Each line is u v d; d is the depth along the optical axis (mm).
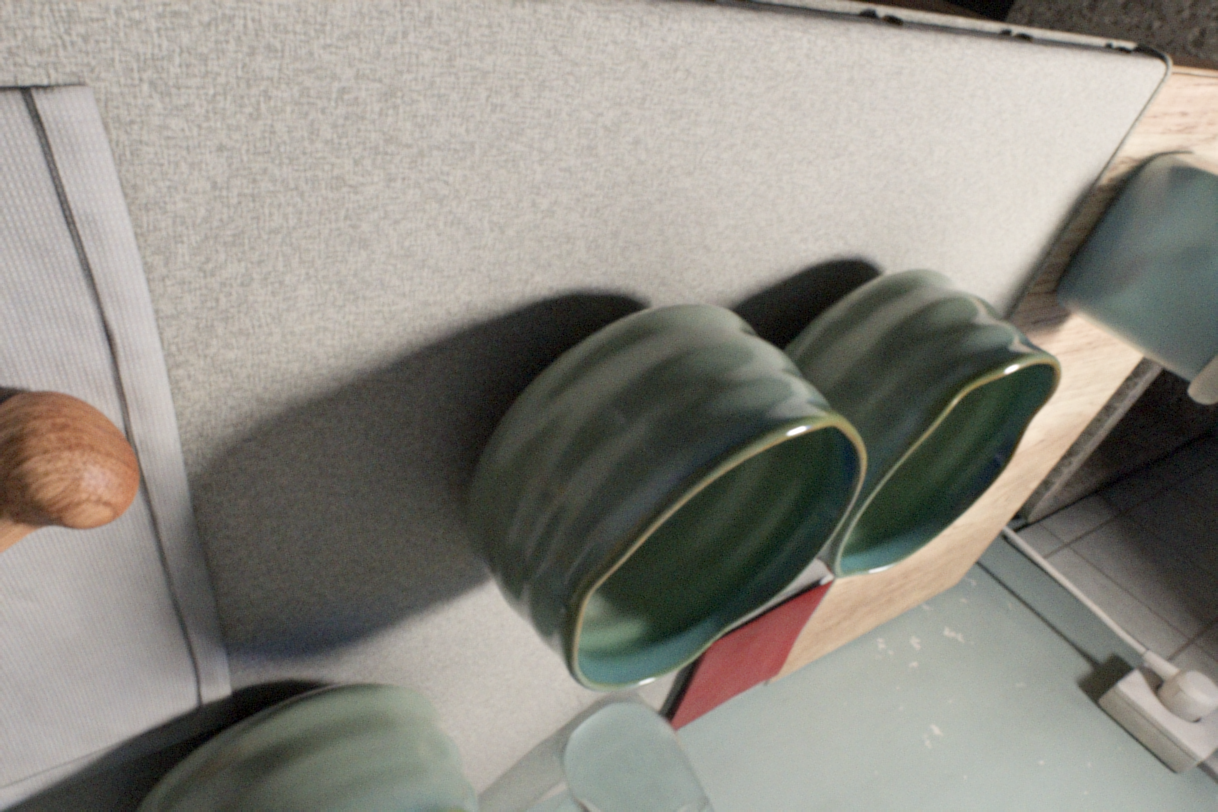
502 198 205
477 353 236
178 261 170
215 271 176
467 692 378
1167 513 1023
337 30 157
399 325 214
